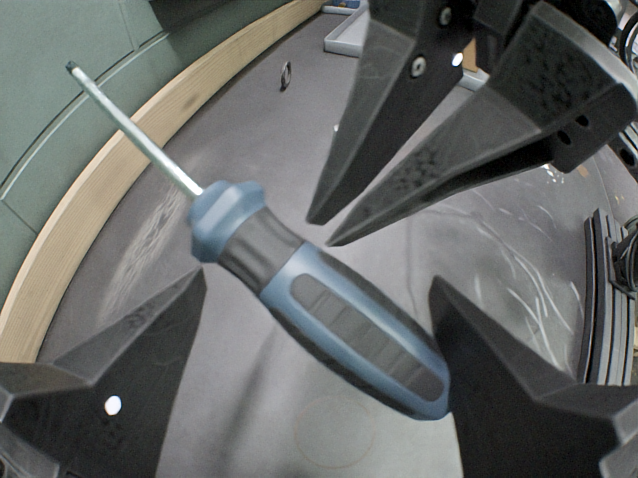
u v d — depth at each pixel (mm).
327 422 211
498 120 50
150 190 331
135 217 311
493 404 55
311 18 631
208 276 276
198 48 376
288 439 203
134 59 274
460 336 73
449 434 200
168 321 72
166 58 326
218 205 77
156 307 70
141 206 319
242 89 437
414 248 292
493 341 61
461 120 55
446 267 281
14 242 191
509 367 52
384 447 199
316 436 205
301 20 598
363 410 216
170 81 356
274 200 320
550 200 330
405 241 296
